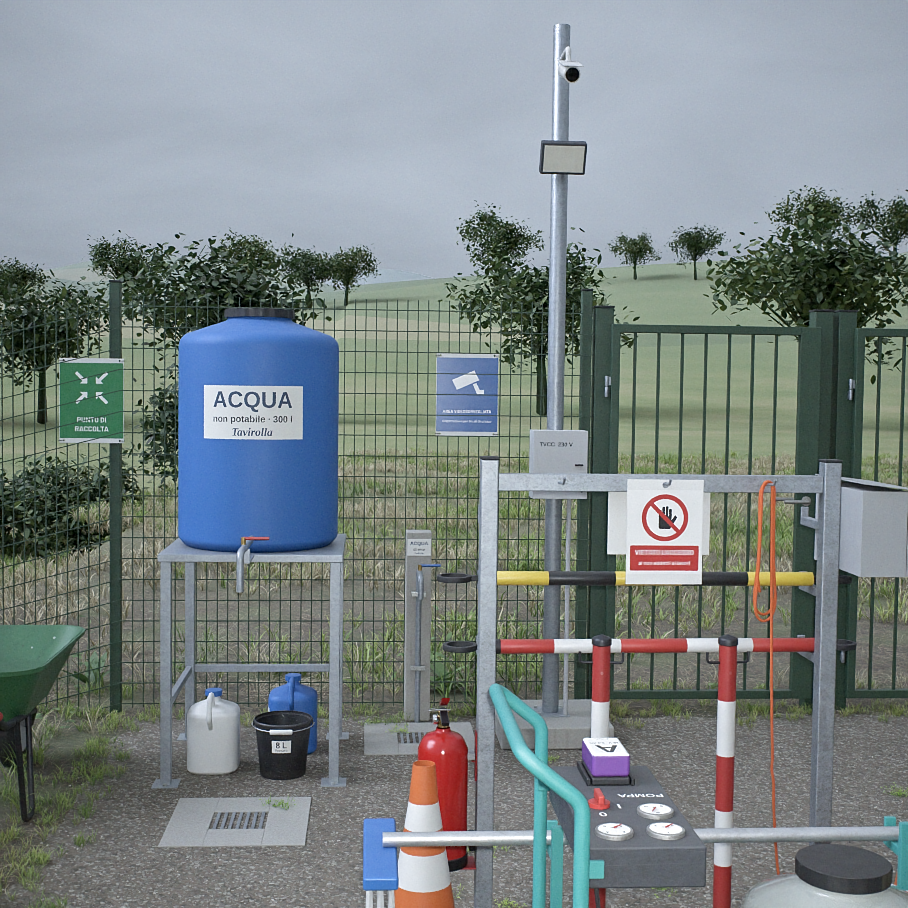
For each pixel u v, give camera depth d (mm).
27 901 3791
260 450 4877
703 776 5107
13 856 4110
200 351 4914
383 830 2674
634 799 2319
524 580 3665
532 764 2033
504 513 14946
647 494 3539
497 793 4859
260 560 4867
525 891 3911
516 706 2509
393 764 5211
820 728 3641
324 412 5035
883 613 8698
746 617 6119
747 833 2633
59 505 16509
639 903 3835
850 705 6303
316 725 5382
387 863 2512
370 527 13544
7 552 17258
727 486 3594
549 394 5603
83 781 4944
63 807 4638
